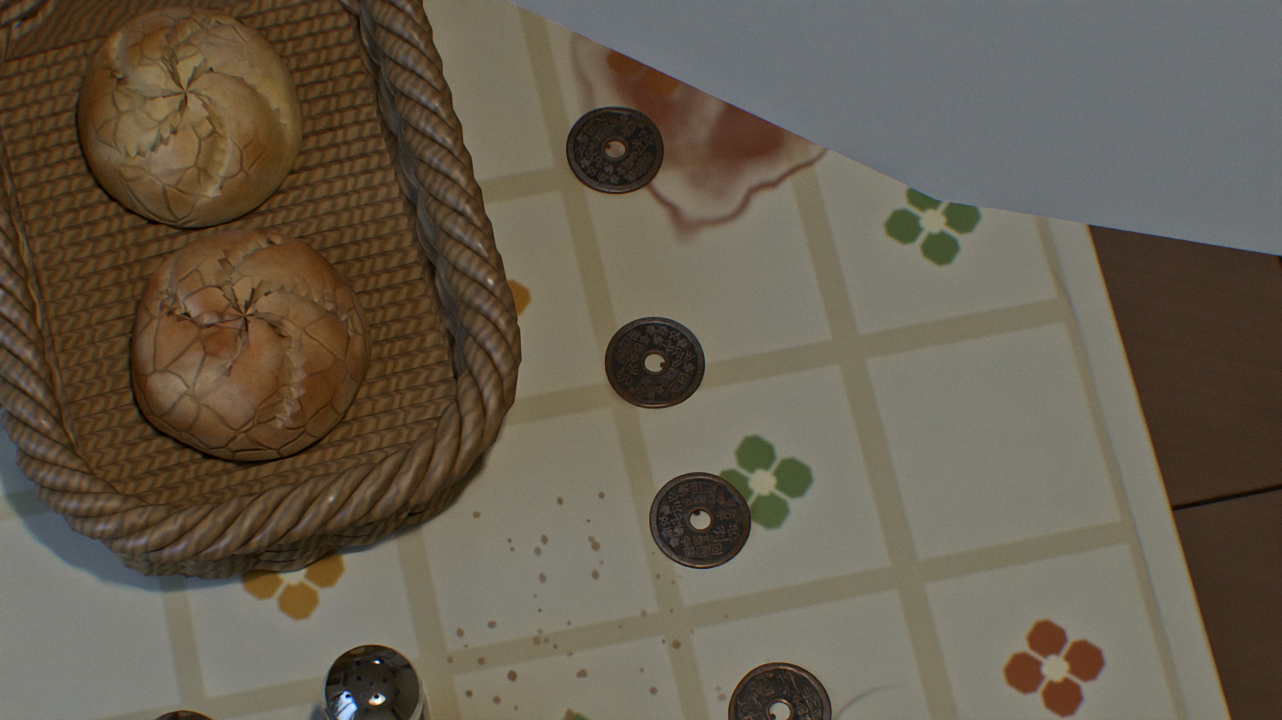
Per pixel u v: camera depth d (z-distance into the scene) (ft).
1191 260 6.779
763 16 0.320
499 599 3.884
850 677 3.861
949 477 3.954
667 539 3.910
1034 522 3.937
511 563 3.900
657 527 3.914
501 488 3.933
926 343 4.016
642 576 3.899
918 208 4.080
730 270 4.043
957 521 3.934
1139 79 0.310
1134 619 3.896
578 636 3.870
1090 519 3.940
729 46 0.326
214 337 3.799
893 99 0.321
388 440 3.911
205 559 3.693
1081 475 3.960
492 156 4.089
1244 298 6.751
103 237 3.996
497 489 3.933
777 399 3.984
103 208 4.006
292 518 3.679
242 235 3.891
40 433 3.709
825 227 4.067
